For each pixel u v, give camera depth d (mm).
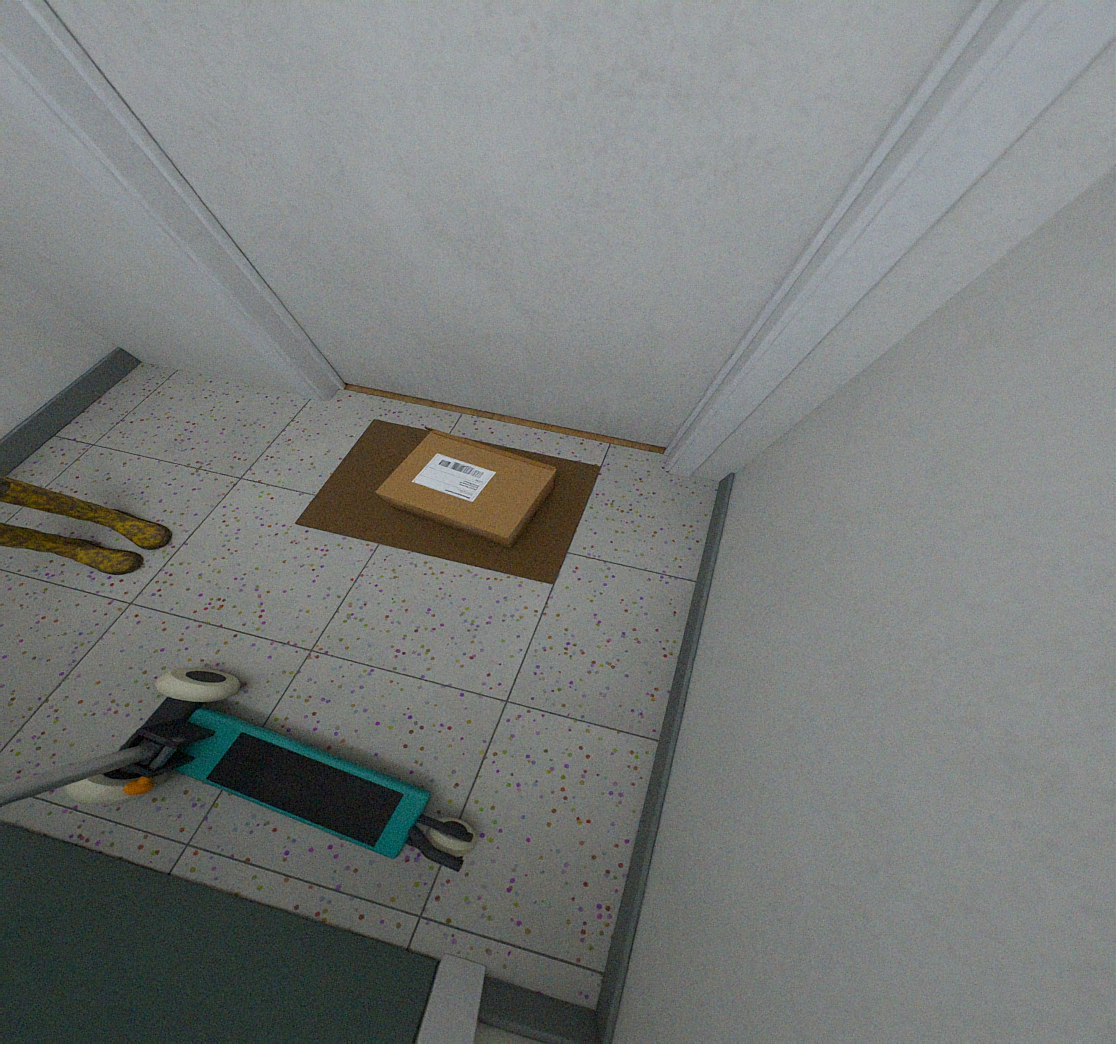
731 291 520
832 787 321
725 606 648
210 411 961
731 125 364
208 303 716
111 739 656
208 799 624
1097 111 270
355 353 864
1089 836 181
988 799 221
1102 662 198
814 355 515
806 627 430
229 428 940
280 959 493
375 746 661
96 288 754
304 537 823
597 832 618
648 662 732
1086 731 194
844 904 276
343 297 704
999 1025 185
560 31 333
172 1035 391
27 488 648
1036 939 184
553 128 398
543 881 591
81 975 423
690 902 441
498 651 733
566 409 880
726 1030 330
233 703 684
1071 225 307
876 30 295
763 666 479
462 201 490
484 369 810
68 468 881
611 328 628
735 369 600
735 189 411
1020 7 238
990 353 335
